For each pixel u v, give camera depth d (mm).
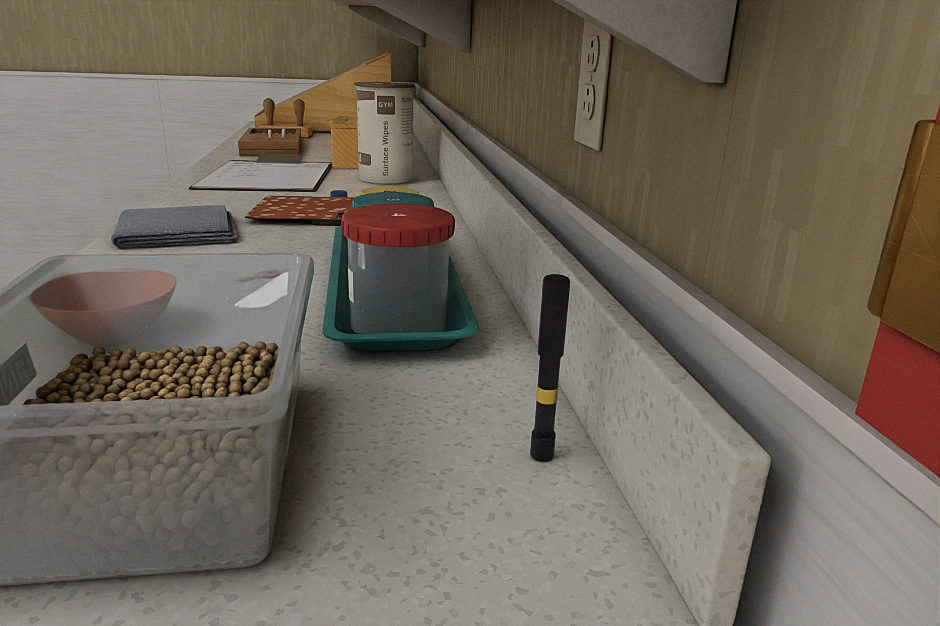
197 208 1021
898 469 250
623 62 530
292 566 368
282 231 1000
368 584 358
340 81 2004
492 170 1031
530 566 374
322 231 1007
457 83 1437
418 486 438
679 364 387
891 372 99
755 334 352
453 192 1212
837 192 294
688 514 345
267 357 508
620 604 351
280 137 1681
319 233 997
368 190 826
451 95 1537
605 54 555
